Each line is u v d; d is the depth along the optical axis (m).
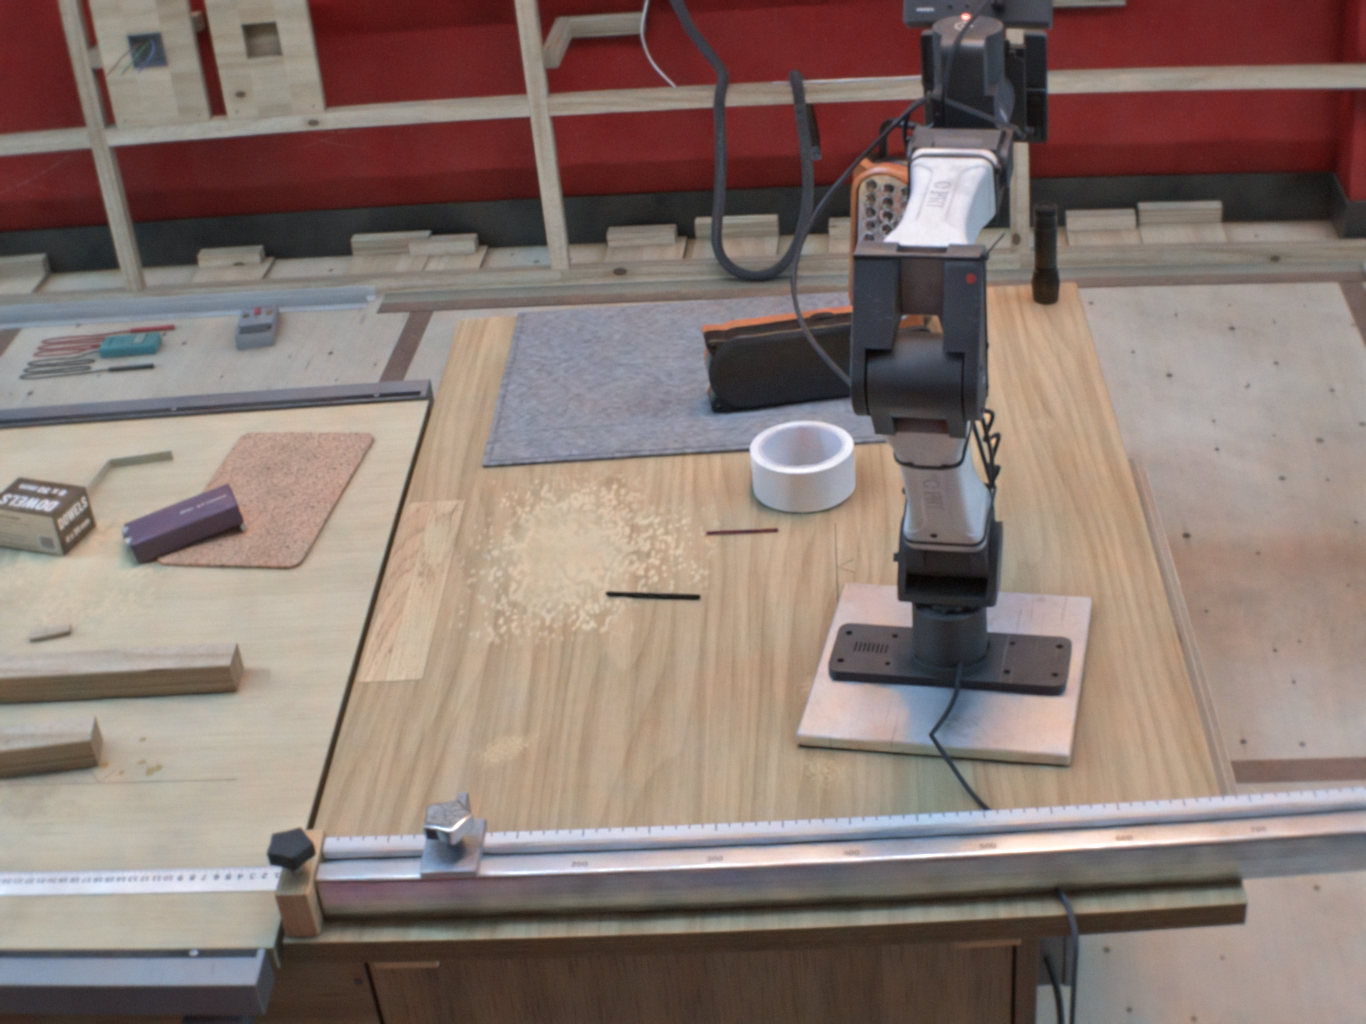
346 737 1.718
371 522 2.011
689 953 1.493
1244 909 1.451
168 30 3.859
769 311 2.315
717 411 2.123
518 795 1.633
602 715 1.713
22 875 1.594
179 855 1.603
